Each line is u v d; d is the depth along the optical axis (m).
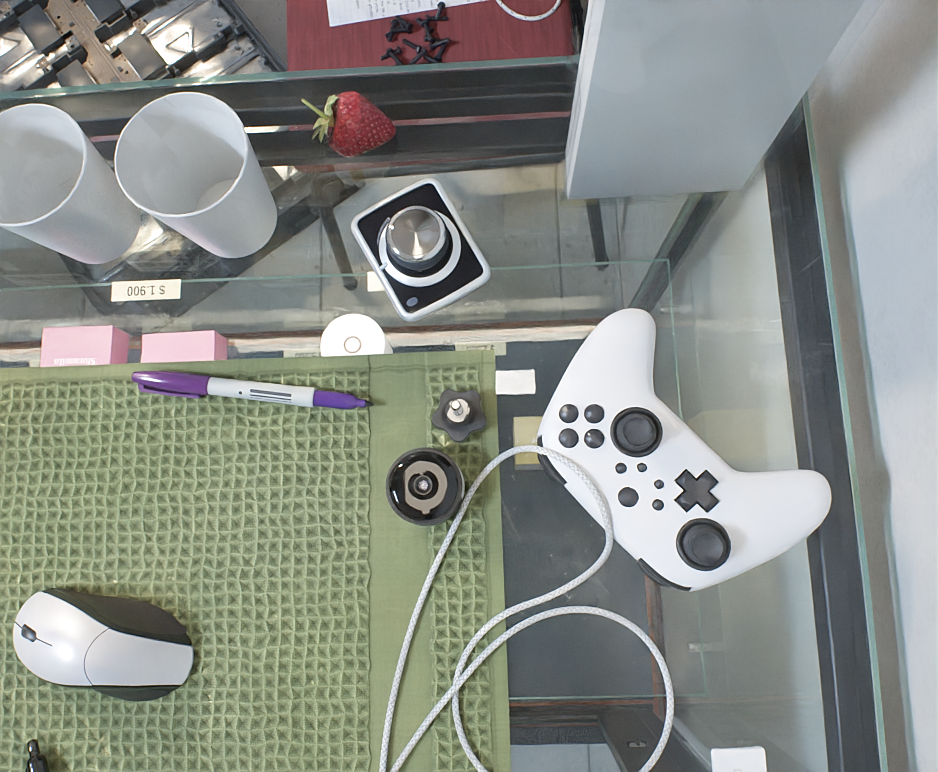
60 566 0.450
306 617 0.438
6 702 0.437
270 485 0.454
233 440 0.460
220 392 0.456
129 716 0.432
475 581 0.437
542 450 0.420
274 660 0.434
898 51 0.424
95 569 0.449
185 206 0.476
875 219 0.463
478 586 0.437
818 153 0.540
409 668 0.430
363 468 0.453
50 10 1.474
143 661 0.415
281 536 0.447
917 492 0.426
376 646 0.433
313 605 0.439
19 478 0.462
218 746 0.427
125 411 0.466
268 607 0.440
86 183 0.413
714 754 0.412
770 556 0.404
